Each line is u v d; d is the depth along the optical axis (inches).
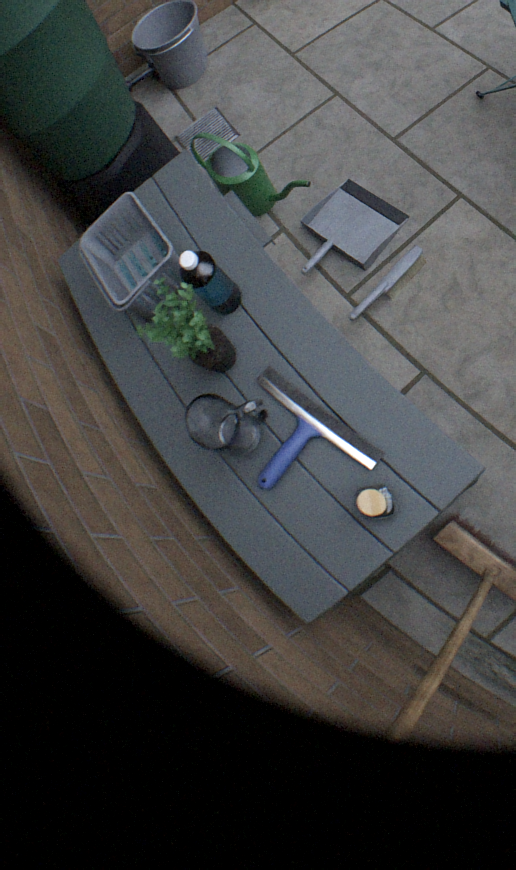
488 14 85.74
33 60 34.81
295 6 85.72
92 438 22.44
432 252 60.68
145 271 34.69
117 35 69.30
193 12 72.05
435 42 81.26
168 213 38.55
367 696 18.93
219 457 27.79
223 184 55.89
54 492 14.35
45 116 38.79
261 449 28.66
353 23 83.32
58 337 28.14
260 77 75.58
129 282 33.93
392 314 55.88
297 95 73.75
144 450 28.32
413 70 77.51
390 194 65.01
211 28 82.14
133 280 34.08
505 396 51.25
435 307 56.74
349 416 30.86
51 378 22.82
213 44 79.76
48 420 18.90
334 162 67.29
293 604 22.22
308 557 24.56
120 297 30.47
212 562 22.60
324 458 28.92
